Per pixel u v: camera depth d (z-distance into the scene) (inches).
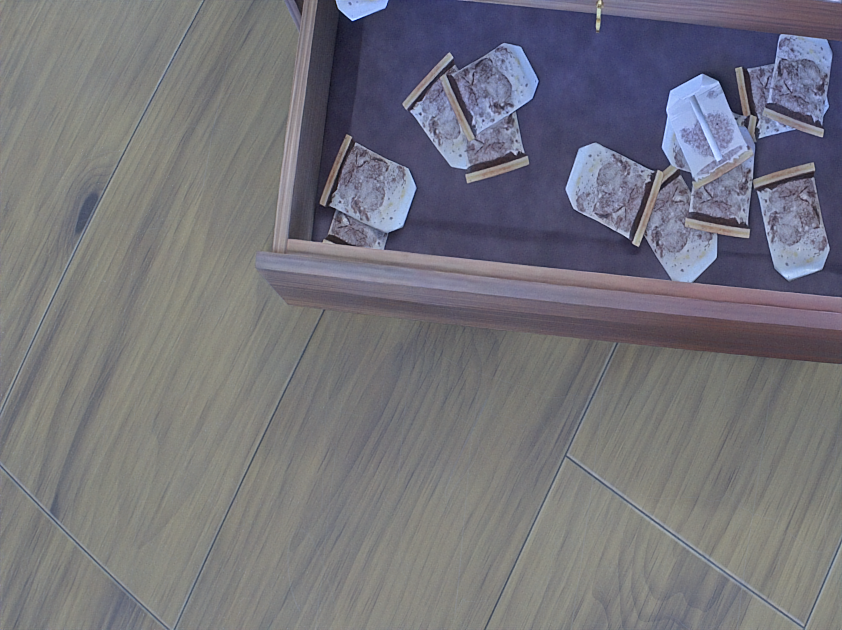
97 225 34.26
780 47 35.70
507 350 34.48
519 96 34.84
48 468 32.67
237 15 35.91
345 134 34.48
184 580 32.41
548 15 35.65
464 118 34.40
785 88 35.28
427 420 33.91
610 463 34.05
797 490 34.27
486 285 31.21
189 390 33.52
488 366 34.35
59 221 34.19
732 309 31.55
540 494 33.73
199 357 33.74
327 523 33.10
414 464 33.63
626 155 34.95
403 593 32.88
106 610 32.01
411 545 33.17
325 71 34.20
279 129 35.29
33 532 32.24
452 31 35.34
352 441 33.62
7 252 33.85
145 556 32.44
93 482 32.72
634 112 35.23
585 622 33.10
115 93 35.13
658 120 35.23
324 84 34.20
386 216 33.79
